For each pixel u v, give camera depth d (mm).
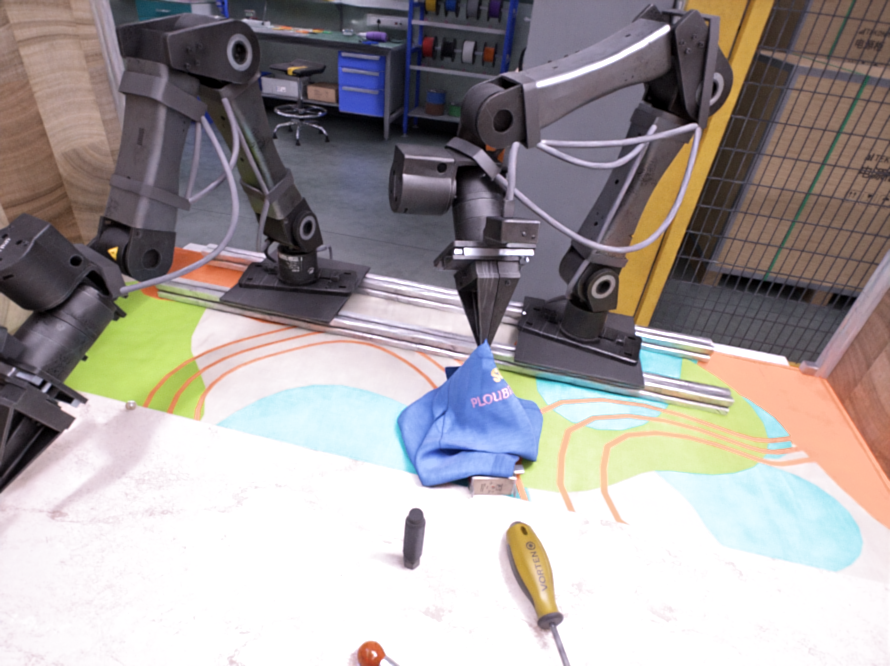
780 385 799
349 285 844
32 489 531
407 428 635
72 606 440
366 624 453
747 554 544
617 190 649
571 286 700
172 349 741
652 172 623
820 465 662
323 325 803
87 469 559
